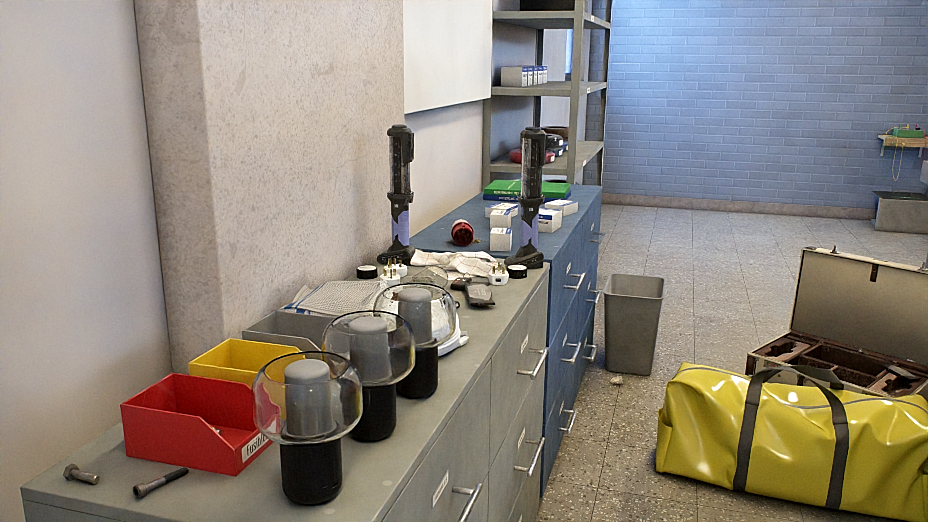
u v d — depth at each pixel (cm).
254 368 117.2
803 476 218.1
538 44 430.1
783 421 220.9
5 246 99.4
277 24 137.5
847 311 312.8
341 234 171.7
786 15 606.7
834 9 595.8
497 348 139.3
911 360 297.1
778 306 406.5
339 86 164.2
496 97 349.7
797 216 641.2
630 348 313.5
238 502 87.1
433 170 269.5
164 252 128.8
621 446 258.3
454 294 164.1
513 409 159.4
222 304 128.4
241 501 87.3
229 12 123.0
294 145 147.4
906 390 274.0
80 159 110.5
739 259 501.5
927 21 579.6
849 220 627.0
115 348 121.0
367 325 97.6
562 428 231.7
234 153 127.8
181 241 127.2
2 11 95.9
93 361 116.5
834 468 214.6
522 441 173.6
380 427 99.8
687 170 660.4
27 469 106.0
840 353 313.5
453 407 112.6
